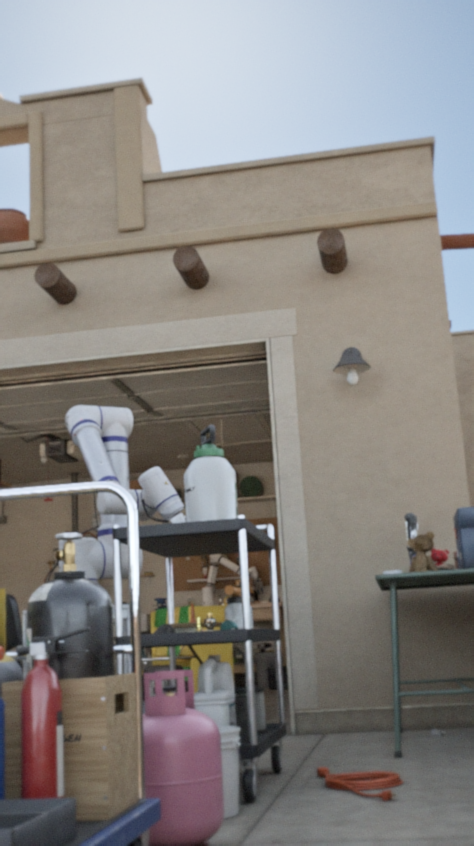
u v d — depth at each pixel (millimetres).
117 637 3074
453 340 11560
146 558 11617
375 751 4055
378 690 4927
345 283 5414
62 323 5648
